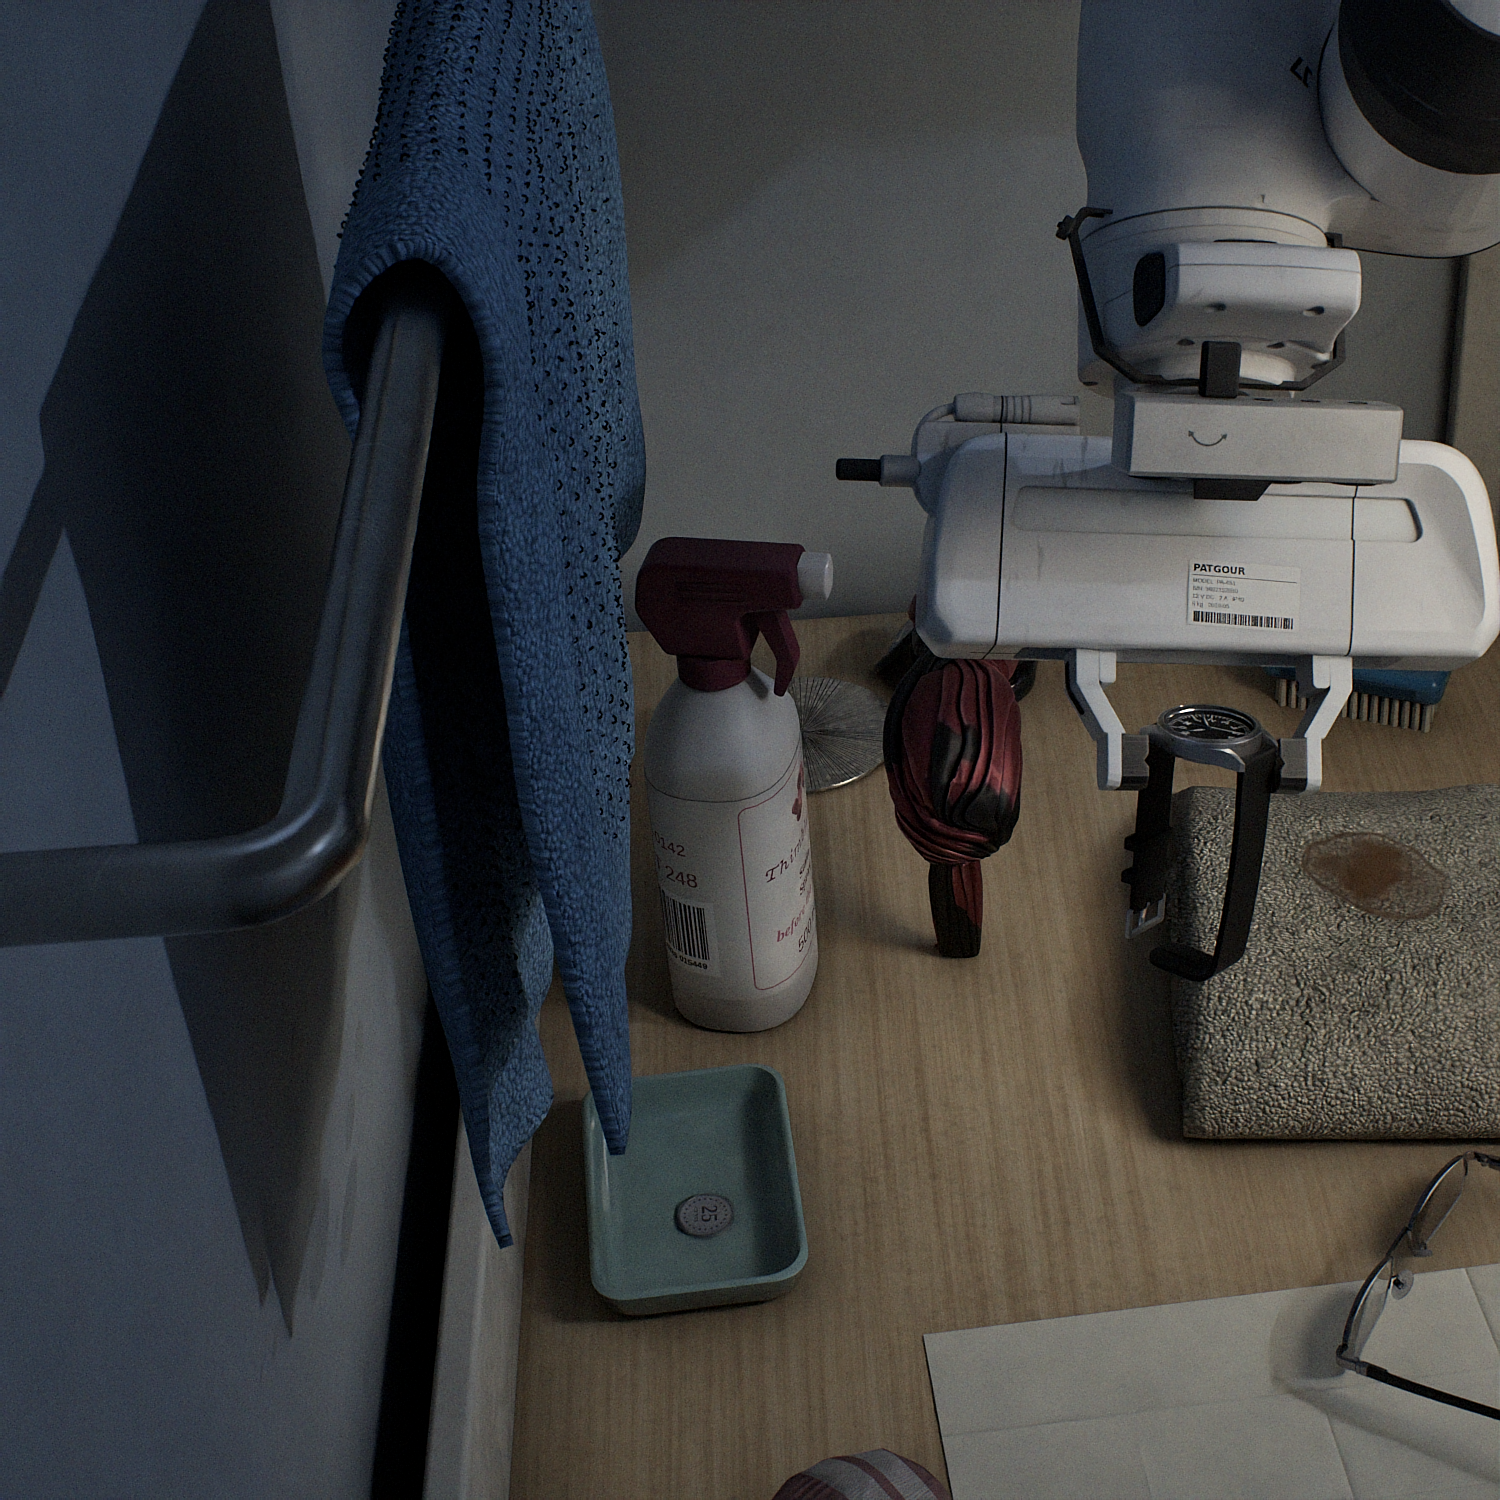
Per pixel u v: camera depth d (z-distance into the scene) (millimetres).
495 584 643
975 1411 1049
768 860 1177
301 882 443
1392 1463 1015
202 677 785
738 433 1462
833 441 1467
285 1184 847
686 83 1343
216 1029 770
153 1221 687
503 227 644
